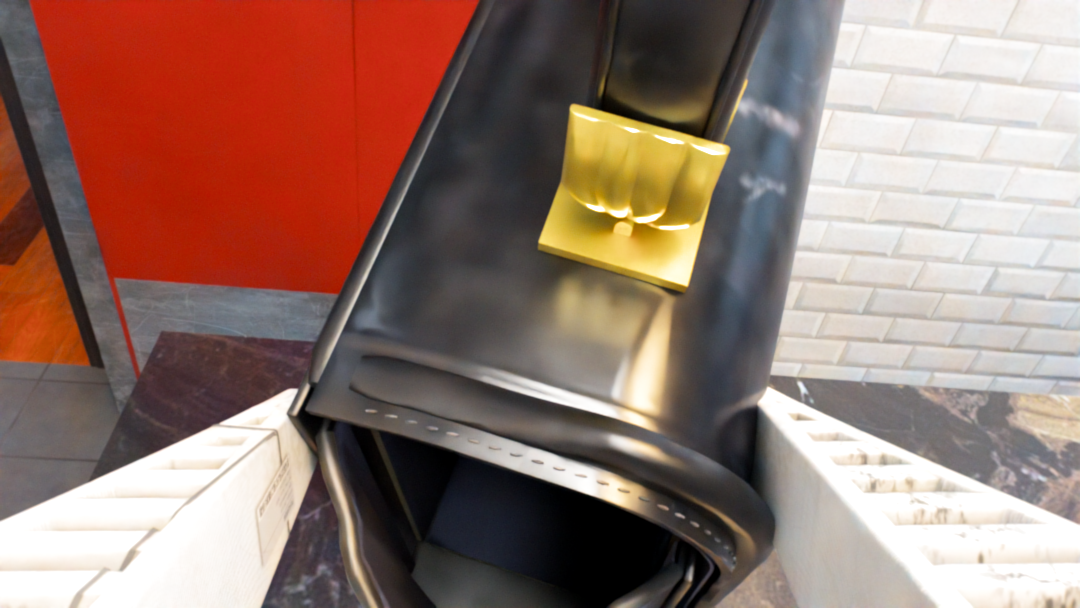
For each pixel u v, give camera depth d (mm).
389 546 187
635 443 102
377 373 111
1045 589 74
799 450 106
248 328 1446
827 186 1513
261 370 761
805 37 148
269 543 109
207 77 1142
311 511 653
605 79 93
